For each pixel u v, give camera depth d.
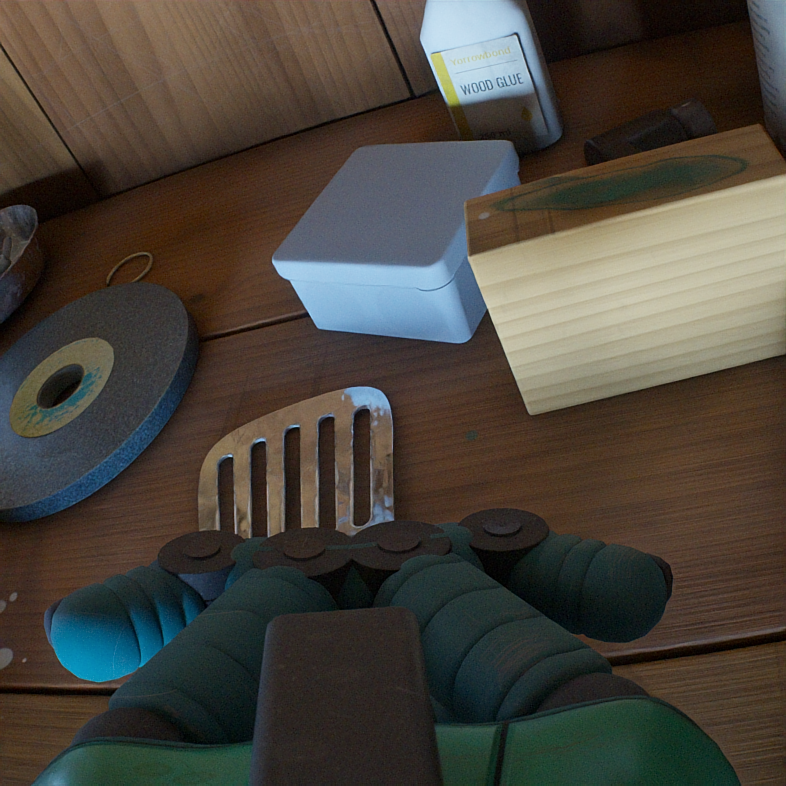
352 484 0.365
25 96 0.625
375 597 0.137
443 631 0.121
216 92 0.615
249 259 0.533
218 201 0.603
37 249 0.607
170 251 0.580
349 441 0.386
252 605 0.126
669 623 0.279
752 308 0.316
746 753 0.238
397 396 0.402
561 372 0.344
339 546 0.144
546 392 0.353
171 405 0.453
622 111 0.495
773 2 0.354
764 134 0.292
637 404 0.347
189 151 0.657
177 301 0.505
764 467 0.304
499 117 0.480
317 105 0.618
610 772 0.082
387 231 0.405
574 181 0.313
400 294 0.400
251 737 0.112
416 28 0.566
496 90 0.467
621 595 0.131
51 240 0.677
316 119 0.627
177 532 0.396
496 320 0.325
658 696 0.263
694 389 0.341
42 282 0.630
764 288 0.309
